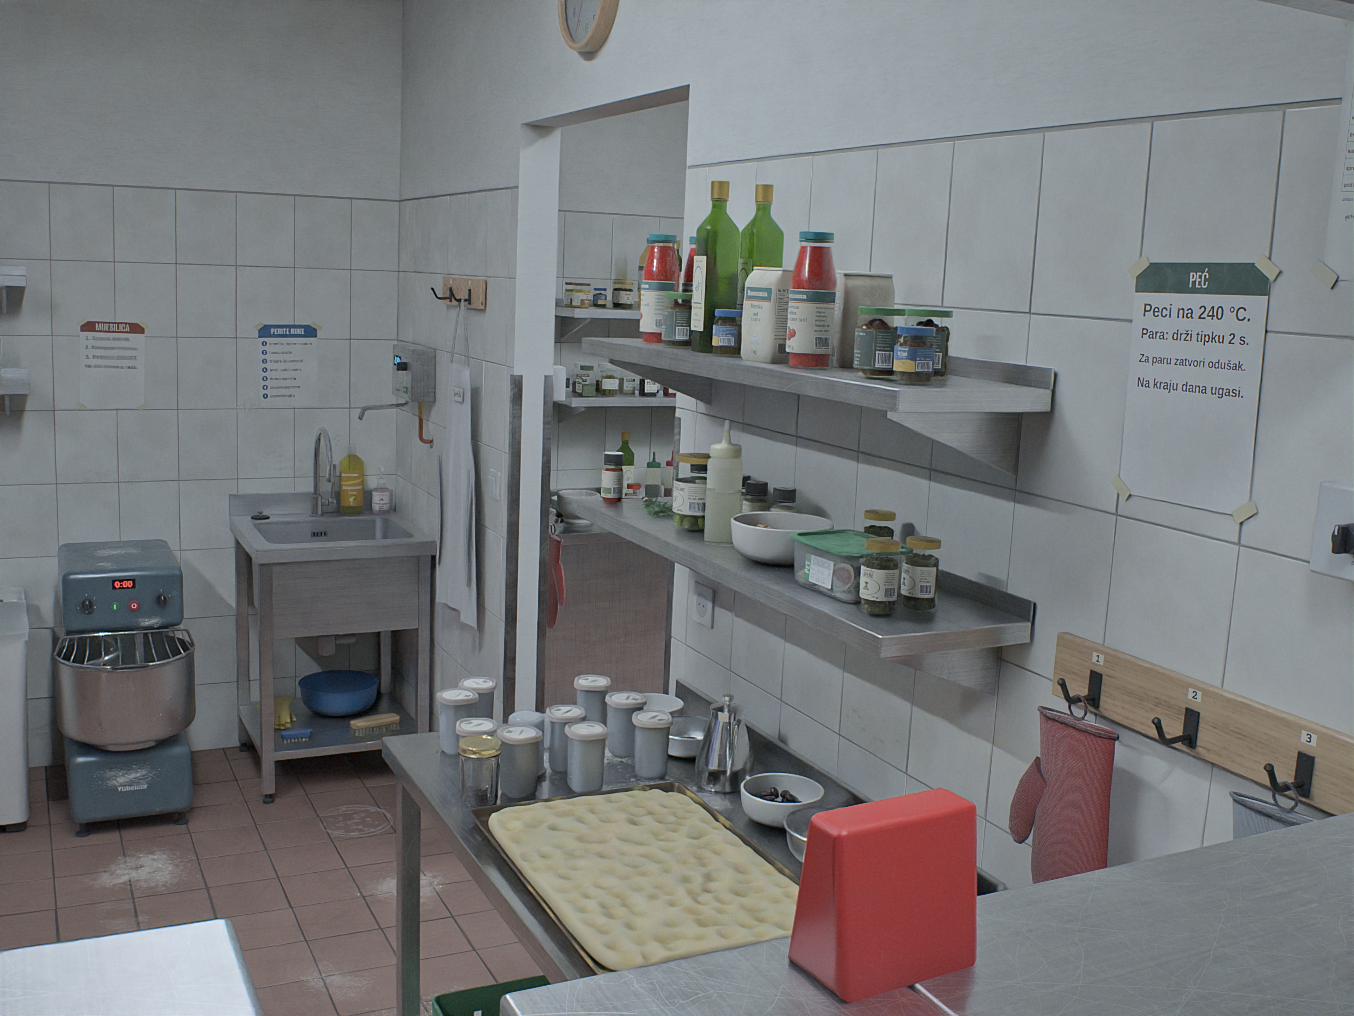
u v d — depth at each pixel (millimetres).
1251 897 685
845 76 2287
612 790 2376
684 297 2405
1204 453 1619
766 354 2122
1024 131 1892
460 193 4250
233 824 4296
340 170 4794
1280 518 1525
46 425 4506
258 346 4772
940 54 2052
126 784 4133
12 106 4293
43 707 4653
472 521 4104
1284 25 1489
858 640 1840
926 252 2104
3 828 4163
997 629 1879
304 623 4428
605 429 5428
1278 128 1504
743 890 2006
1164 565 1687
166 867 3965
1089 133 1775
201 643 4861
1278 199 1509
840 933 569
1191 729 1620
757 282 2136
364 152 4820
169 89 4496
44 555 4572
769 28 2506
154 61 4459
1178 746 1643
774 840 2240
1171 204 1653
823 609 1925
